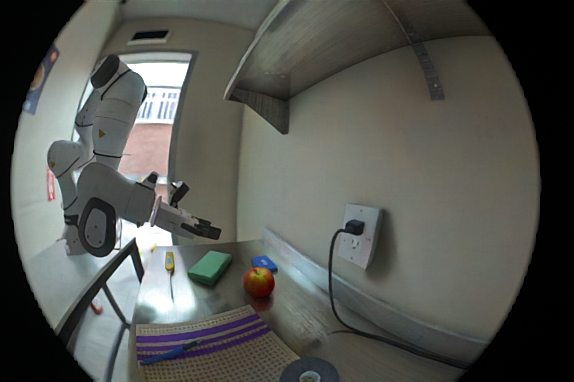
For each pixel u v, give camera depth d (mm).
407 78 170
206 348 139
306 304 287
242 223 1013
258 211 770
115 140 181
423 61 123
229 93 435
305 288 349
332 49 236
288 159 542
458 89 84
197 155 959
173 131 844
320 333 196
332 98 354
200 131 947
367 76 251
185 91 834
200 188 992
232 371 105
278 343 175
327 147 381
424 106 157
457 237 110
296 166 500
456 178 121
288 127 536
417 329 104
